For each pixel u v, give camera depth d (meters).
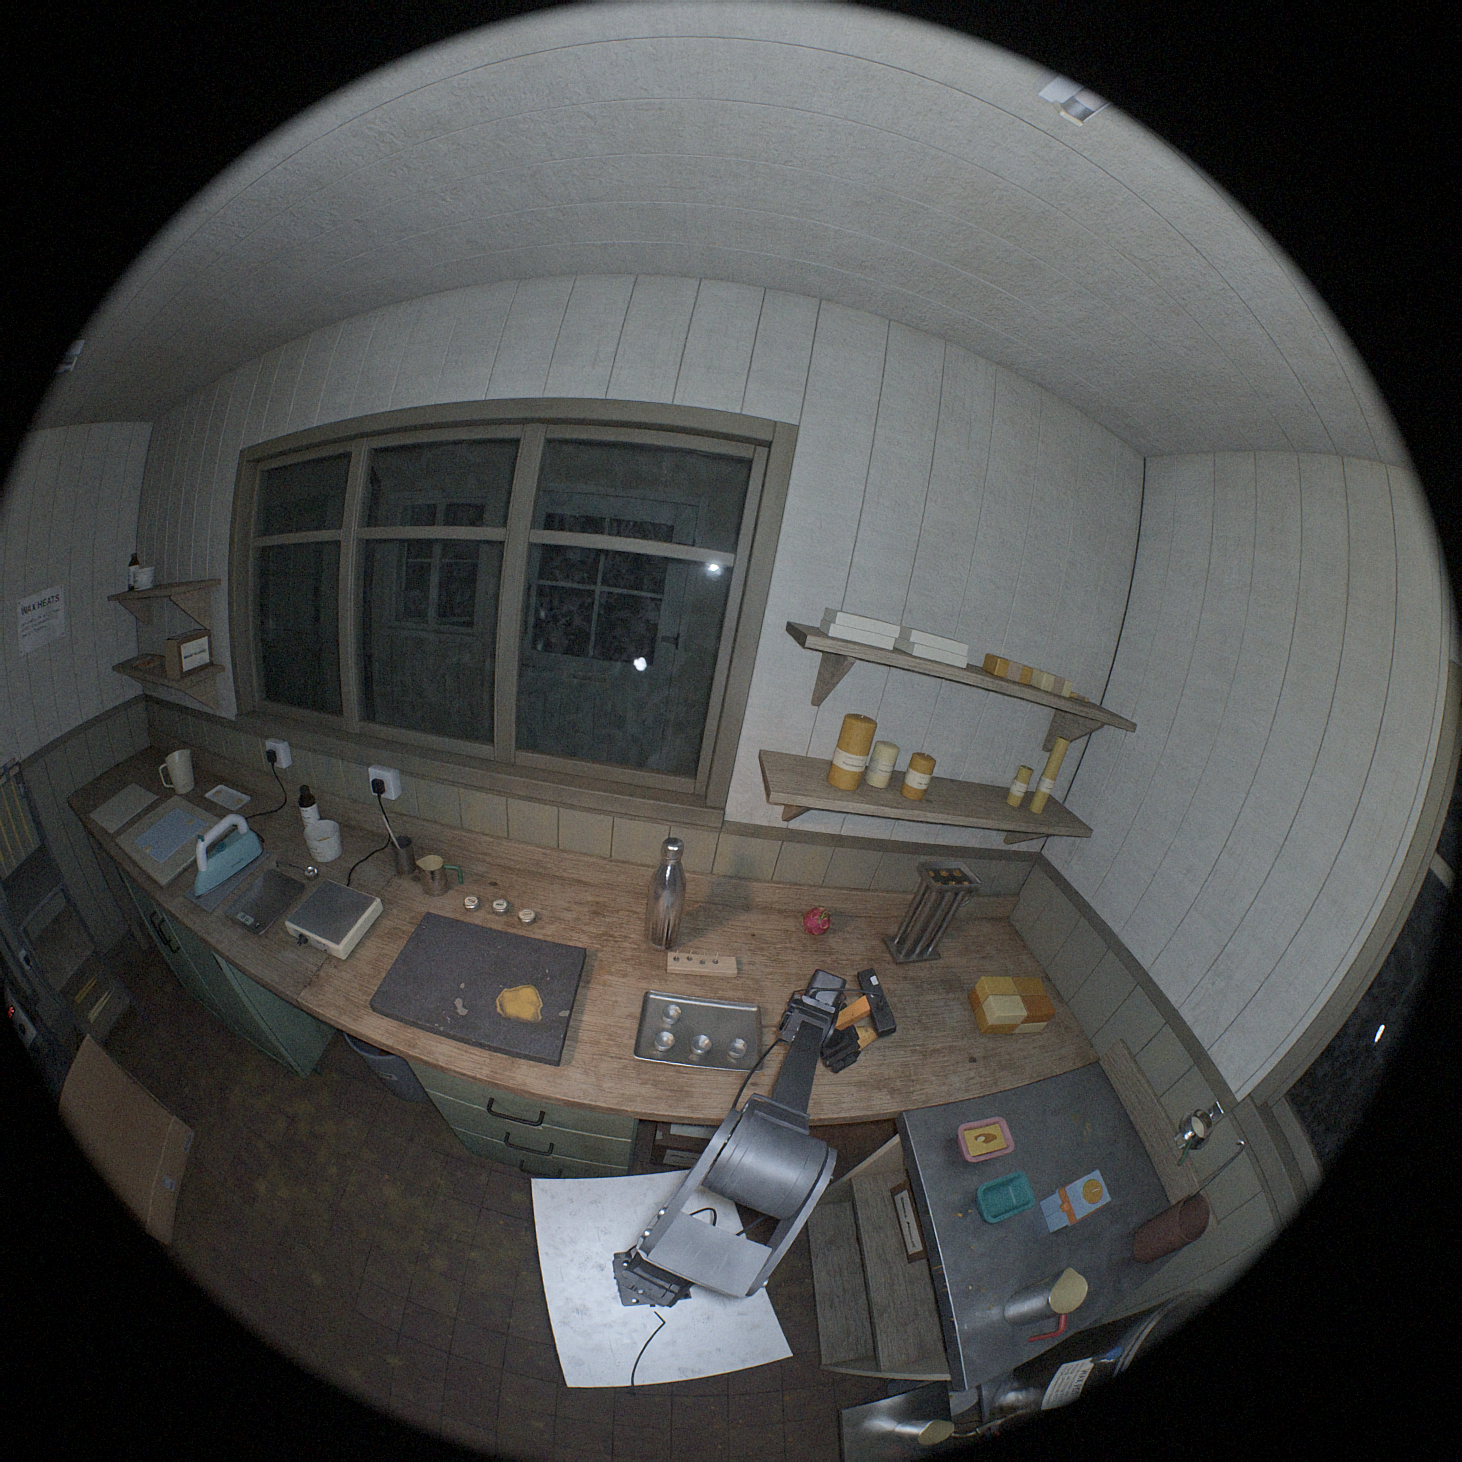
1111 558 0.876
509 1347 0.312
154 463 0.603
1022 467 0.813
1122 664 0.944
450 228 0.386
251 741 1.057
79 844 0.517
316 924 0.724
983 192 0.220
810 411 0.797
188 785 0.934
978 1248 0.337
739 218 0.442
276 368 0.617
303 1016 0.929
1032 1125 0.570
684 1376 0.170
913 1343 0.269
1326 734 0.294
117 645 0.746
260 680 1.059
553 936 0.985
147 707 0.990
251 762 1.085
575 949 0.928
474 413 0.773
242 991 0.682
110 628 0.681
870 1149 1.169
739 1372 0.345
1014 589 0.925
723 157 0.280
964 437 0.799
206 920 0.596
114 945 0.622
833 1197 0.864
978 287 0.467
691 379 0.771
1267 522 0.390
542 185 0.323
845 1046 0.642
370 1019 0.623
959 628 0.964
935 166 0.204
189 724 1.028
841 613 0.804
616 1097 0.641
